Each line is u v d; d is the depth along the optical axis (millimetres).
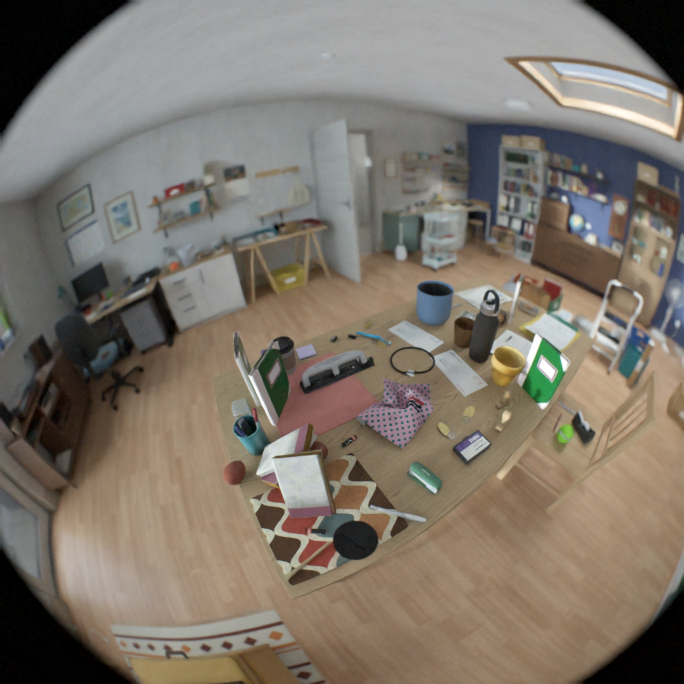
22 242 845
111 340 2513
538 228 3284
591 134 1723
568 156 2368
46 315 1411
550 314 1120
